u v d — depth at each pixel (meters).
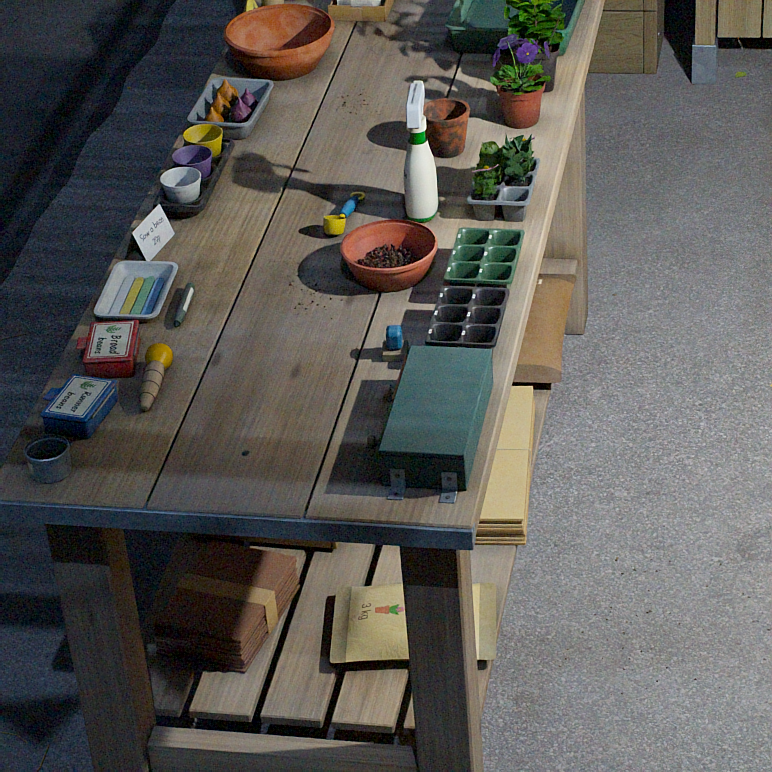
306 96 4.182
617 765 3.769
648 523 4.296
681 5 6.147
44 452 3.274
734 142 5.500
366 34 4.379
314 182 3.911
